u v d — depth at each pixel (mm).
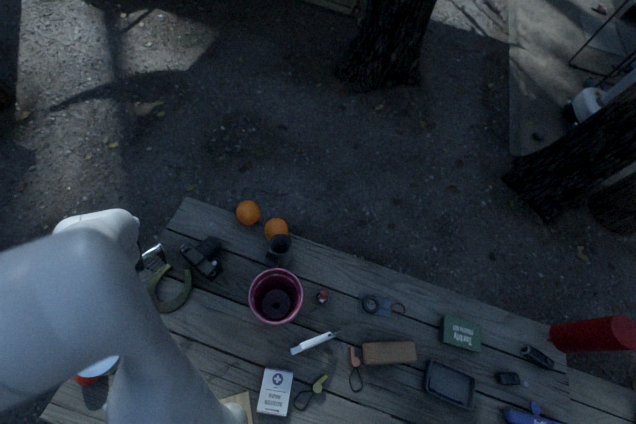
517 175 2171
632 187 1971
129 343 199
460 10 3422
